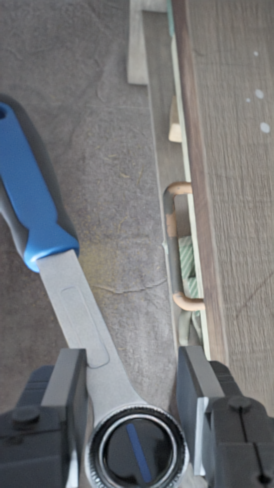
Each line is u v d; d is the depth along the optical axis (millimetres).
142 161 1180
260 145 268
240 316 252
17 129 149
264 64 276
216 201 257
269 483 63
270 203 266
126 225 1149
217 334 261
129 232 1149
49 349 1066
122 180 1160
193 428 104
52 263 135
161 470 111
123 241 1142
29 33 1143
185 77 284
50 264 135
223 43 270
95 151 1151
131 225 1152
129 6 957
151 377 1120
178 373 132
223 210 257
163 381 1126
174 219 373
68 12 1176
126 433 112
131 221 1153
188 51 269
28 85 1126
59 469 61
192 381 105
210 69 266
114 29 1203
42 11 1158
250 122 269
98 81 1175
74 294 133
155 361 1127
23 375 1044
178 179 934
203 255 280
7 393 1031
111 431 113
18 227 135
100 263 1120
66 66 1157
